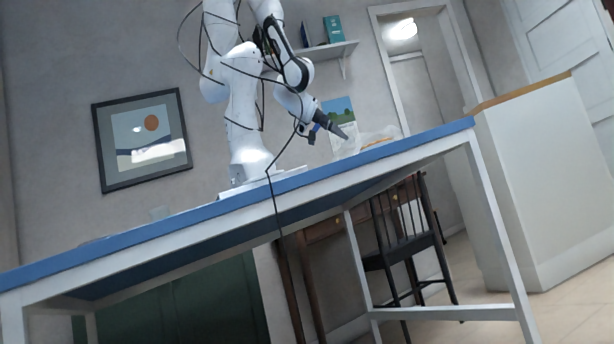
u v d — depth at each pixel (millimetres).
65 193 2692
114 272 1040
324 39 3841
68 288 996
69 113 2833
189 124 3133
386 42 7124
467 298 2954
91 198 2741
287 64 1552
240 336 2448
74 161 2763
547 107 2716
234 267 2545
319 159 3475
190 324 2357
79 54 2966
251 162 1267
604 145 3604
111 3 3160
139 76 3088
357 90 3824
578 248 2503
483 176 1560
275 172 1260
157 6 3297
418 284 2905
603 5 3421
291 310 2955
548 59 3961
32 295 967
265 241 2423
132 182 2842
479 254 2930
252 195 1211
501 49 4378
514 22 4222
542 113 2696
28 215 2582
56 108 2811
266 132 3358
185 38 3314
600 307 1881
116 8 3164
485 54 4572
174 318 2334
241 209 1198
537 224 2485
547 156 2621
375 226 2496
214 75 1419
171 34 3277
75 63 2938
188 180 3015
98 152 2812
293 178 1272
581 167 2654
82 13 3055
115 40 3093
